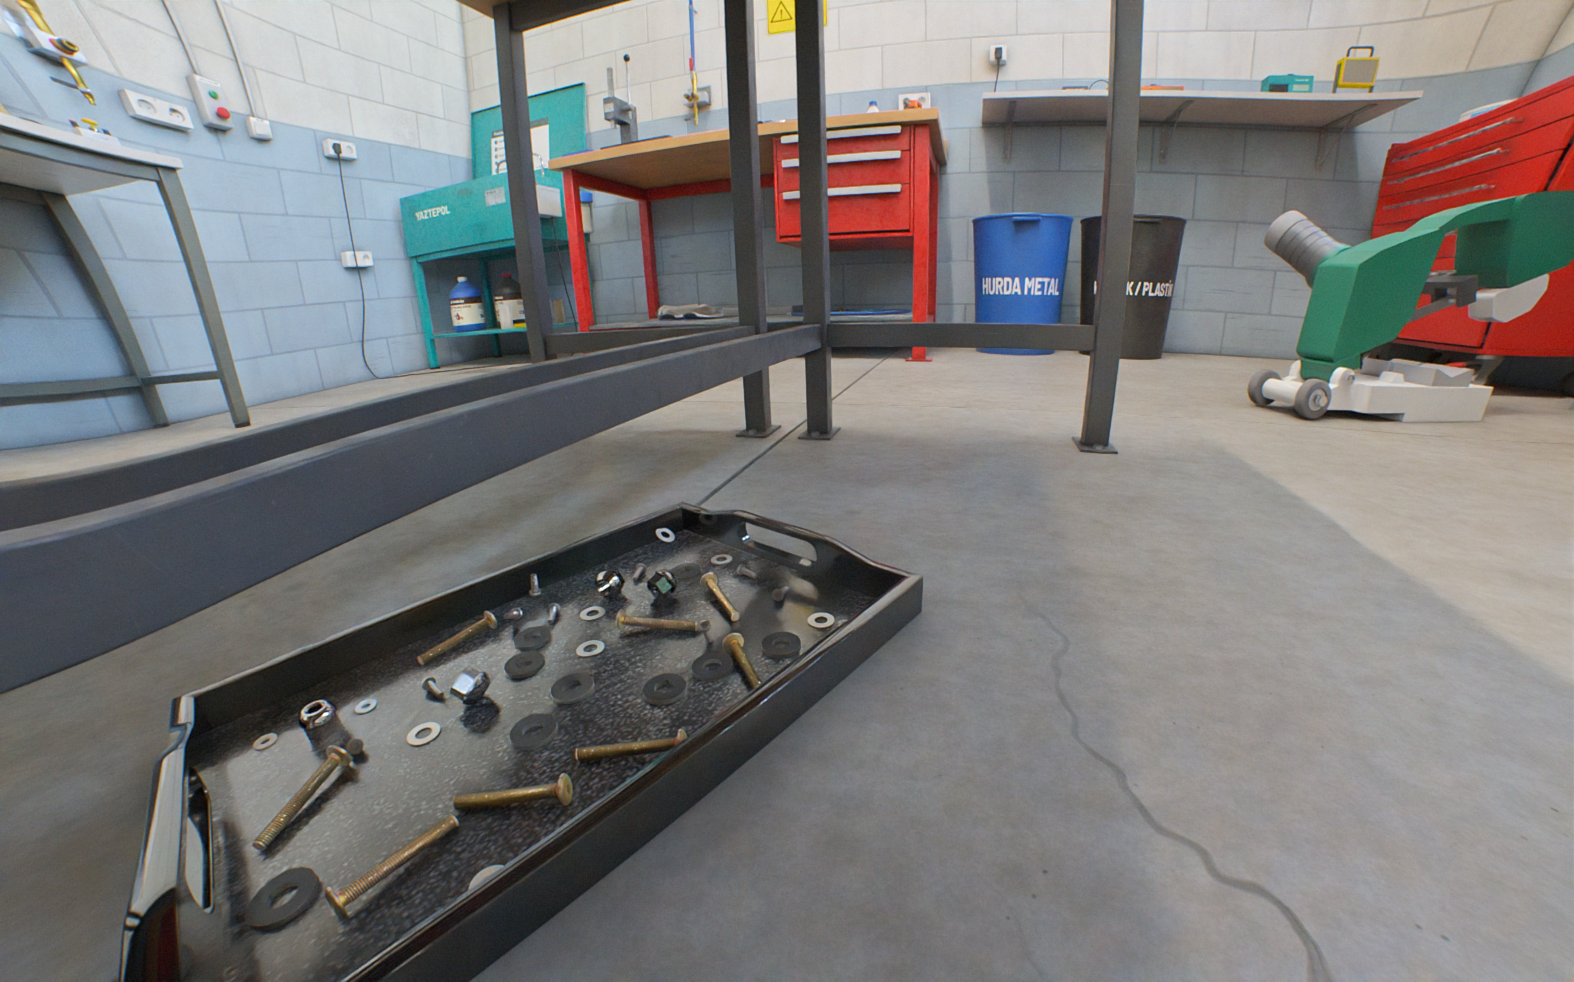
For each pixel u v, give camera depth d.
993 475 0.783
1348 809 0.246
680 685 0.359
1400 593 0.436
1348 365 1.106
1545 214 1.018
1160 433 0.998
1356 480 0.730
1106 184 0.773
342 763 0.285
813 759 0.310
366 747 0.302
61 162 1.110
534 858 0.213
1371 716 0.304
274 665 0.332
